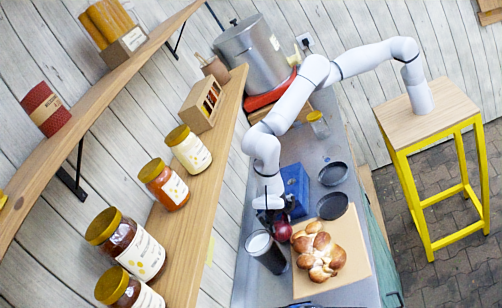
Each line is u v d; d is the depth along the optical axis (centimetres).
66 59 73.2
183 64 129.1
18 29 60.0
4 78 54.3
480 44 173.0
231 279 103.6
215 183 75.6
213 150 88.4
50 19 70.8
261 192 98.8
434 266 160.9
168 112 107.3
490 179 175.4
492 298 123.2
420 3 166.1
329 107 164.5
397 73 194.4
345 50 199.8
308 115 146.3
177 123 109.8
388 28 178.5
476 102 197.6
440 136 118.4
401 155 124.0
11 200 34.3
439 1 162.9
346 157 130.1
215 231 105.8
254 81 159.3
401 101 142.0
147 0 121.2
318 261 94.1
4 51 55.2
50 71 67.3
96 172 71.1
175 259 62.2
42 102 49.8
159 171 70.6
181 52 131.7
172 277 58.6
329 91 176.5
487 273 136.1
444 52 181.4
